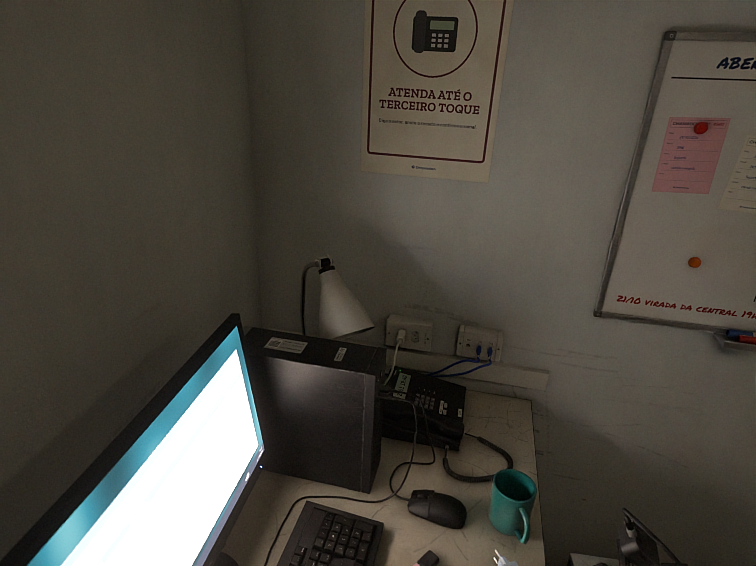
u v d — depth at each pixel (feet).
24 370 2.292
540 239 3.952
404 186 4.012
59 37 2.257
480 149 3.778
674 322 3.941
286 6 3.678
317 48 3.745
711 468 4.427
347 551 2.989
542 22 3.385
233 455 2.868
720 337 3.847
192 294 3.556
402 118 3.808
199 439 2.532
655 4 3.227
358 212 4.180
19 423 2.307
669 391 4.228
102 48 2.498
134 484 2.072
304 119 3.971
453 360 4.471
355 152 3.988
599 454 4.611
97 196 2.576
